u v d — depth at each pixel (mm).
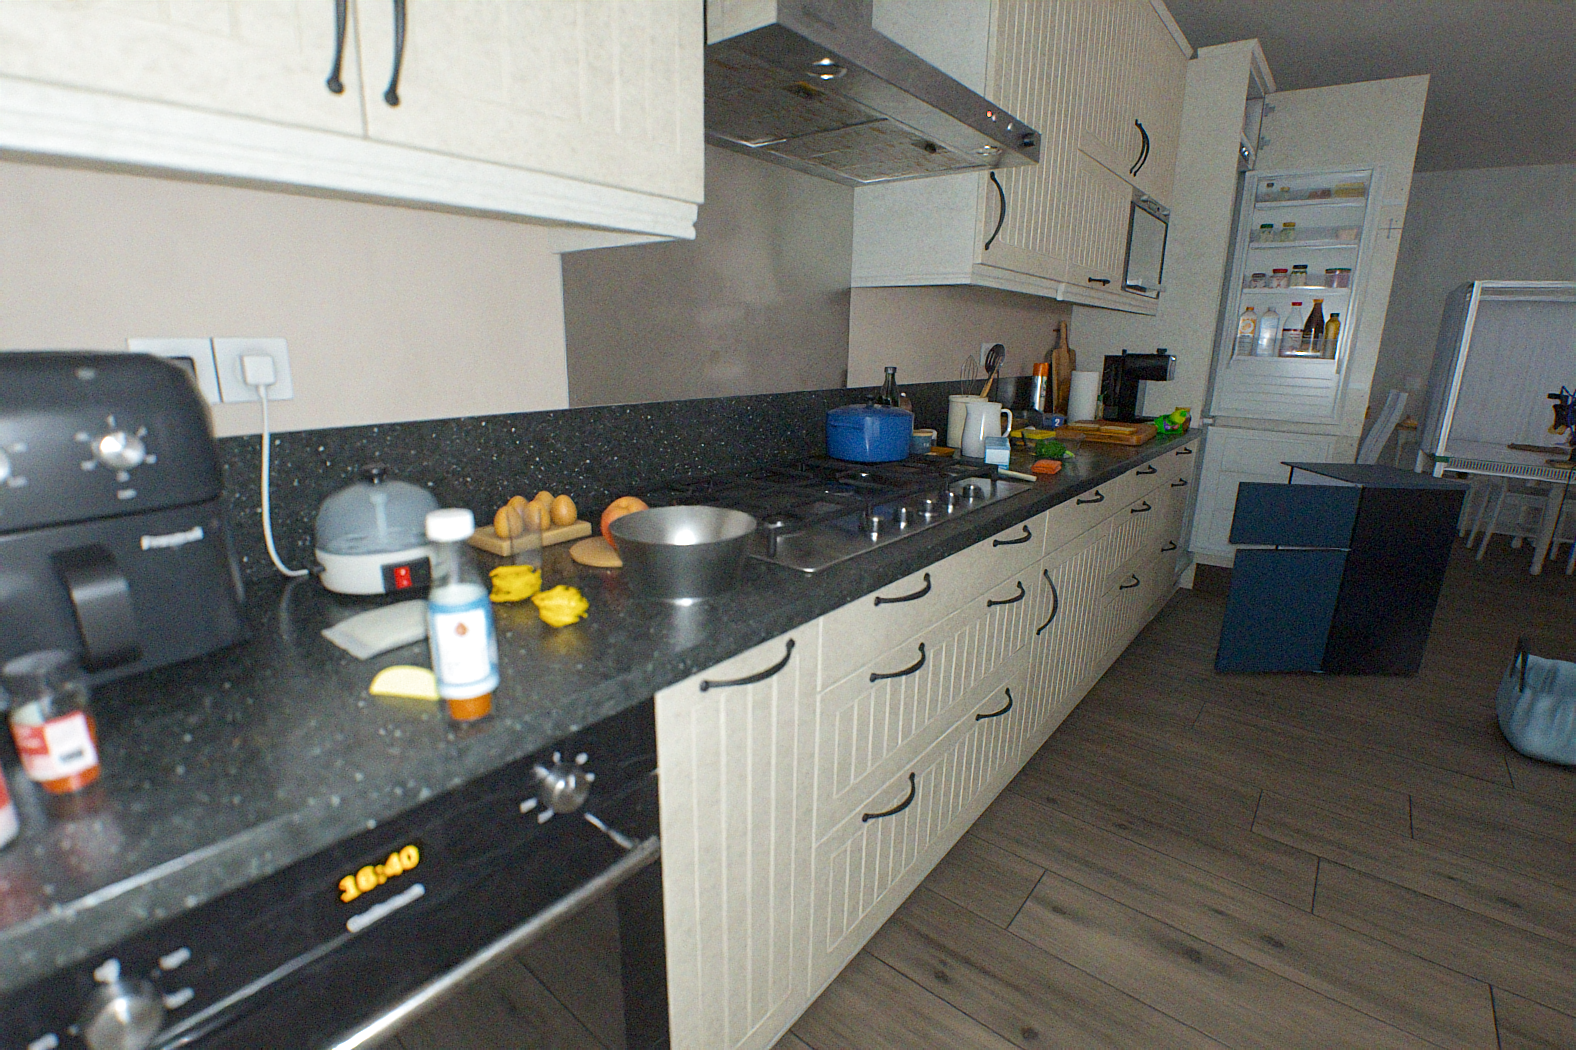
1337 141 2981
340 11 595
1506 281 3119
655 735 791
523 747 636
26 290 744
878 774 1239
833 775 1117
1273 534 2640
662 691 789
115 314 806
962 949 1482
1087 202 2156
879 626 1146
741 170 1530
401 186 712
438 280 1090
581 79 820
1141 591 2697
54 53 490
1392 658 2734
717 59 1014
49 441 558
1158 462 2532
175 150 571
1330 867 1717
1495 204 4701
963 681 1464
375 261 1016
